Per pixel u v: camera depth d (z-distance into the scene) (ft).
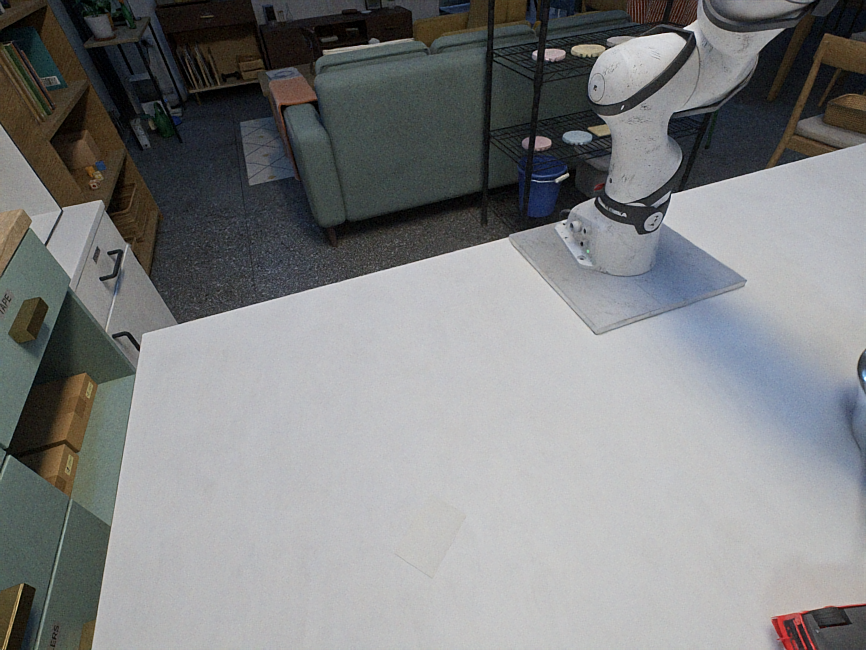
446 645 1.520
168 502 1.958
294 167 7.605
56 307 2.804
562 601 1.592
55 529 2.239
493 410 2.199
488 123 6.519
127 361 3.662
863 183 3.527
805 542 1.681
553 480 1.920
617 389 2.243
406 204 7.297
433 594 1.634
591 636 1.513
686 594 1.584
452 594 1.630
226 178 9.798
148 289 4.768
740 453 1.955
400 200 7.201
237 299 6.685
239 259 7.459
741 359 2.331
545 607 1.582
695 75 2.055
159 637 1.590
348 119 6.130
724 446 1.984
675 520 1.769
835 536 1.690
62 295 2.909
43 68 6.321
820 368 2.258
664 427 2.071
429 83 6.192
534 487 1.903
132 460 2.123
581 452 2.006
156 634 1.598
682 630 1.509
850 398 2.120
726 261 2.927
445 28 11.561
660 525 1.758
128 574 1.751
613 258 2.766
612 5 8.712
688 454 1.967
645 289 2.700
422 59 6.206
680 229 3.226
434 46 6.419
